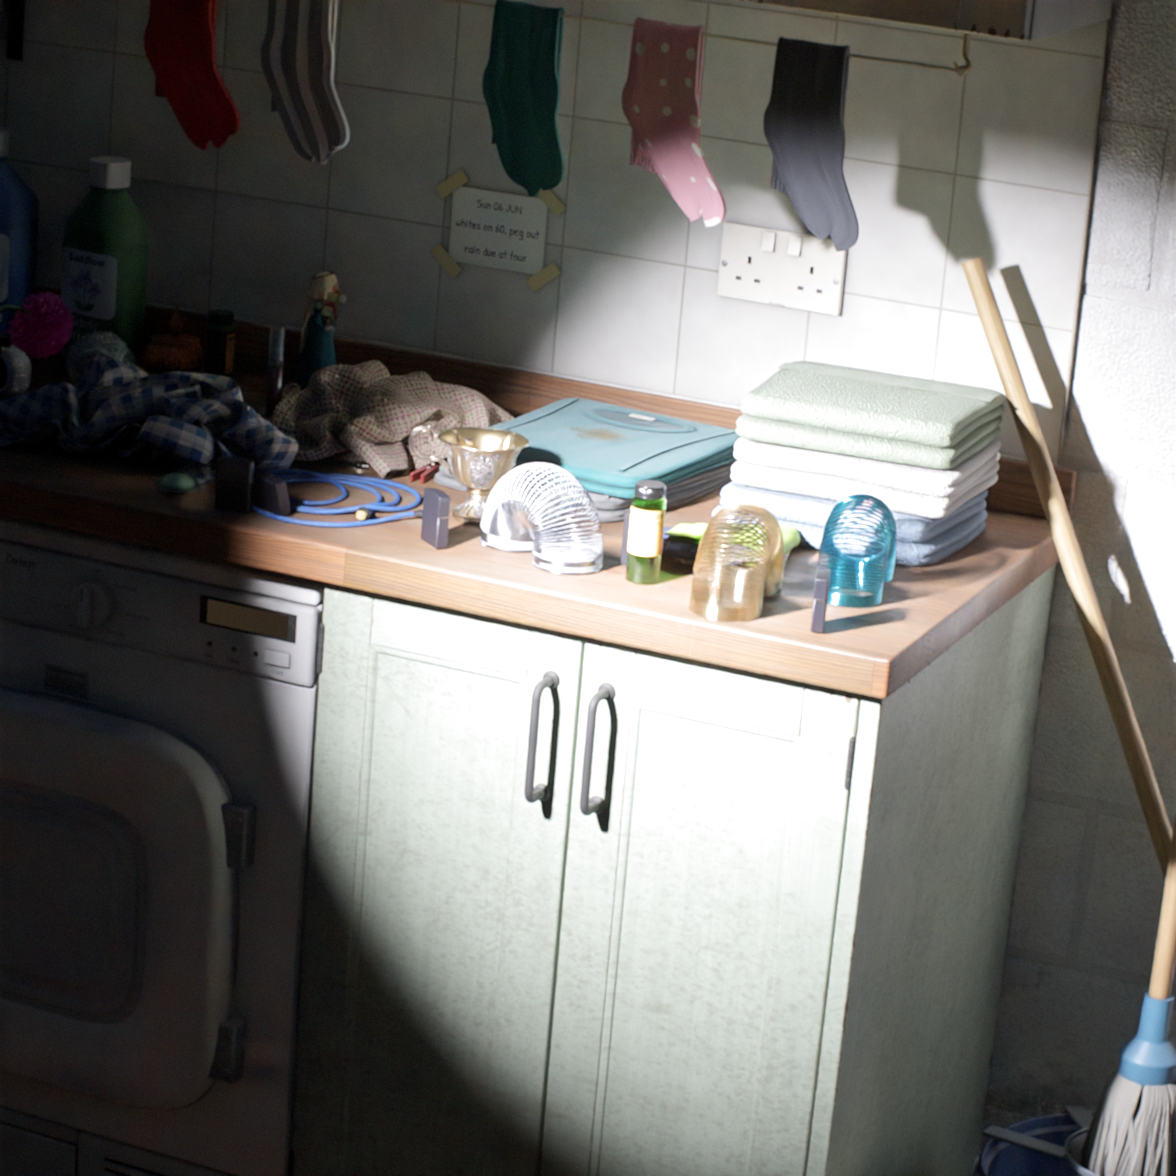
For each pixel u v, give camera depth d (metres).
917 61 3.765
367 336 4.121
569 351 4.017
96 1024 3.771
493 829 3.531
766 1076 3.462
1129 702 3.716
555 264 3.999
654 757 3.437
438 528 3.505
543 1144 3.588
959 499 3.627
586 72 3.928
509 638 3.466
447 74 3.999
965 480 3.608
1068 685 3.874
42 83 4.225
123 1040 3.751
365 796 3.581
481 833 3.538
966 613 3.491
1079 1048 3.968
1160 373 3.746
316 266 4.127
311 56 3.774
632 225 3.949
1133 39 3.671
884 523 3.457
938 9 3.420
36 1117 3.889
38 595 3.706
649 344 3.974
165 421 3.695
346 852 3.603
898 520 3.584
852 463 3.596
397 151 4.048
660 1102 3.525
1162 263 3.720
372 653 3.537
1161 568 3.798
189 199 4.178
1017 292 3.780
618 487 3.656
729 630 3.339
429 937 3.592
